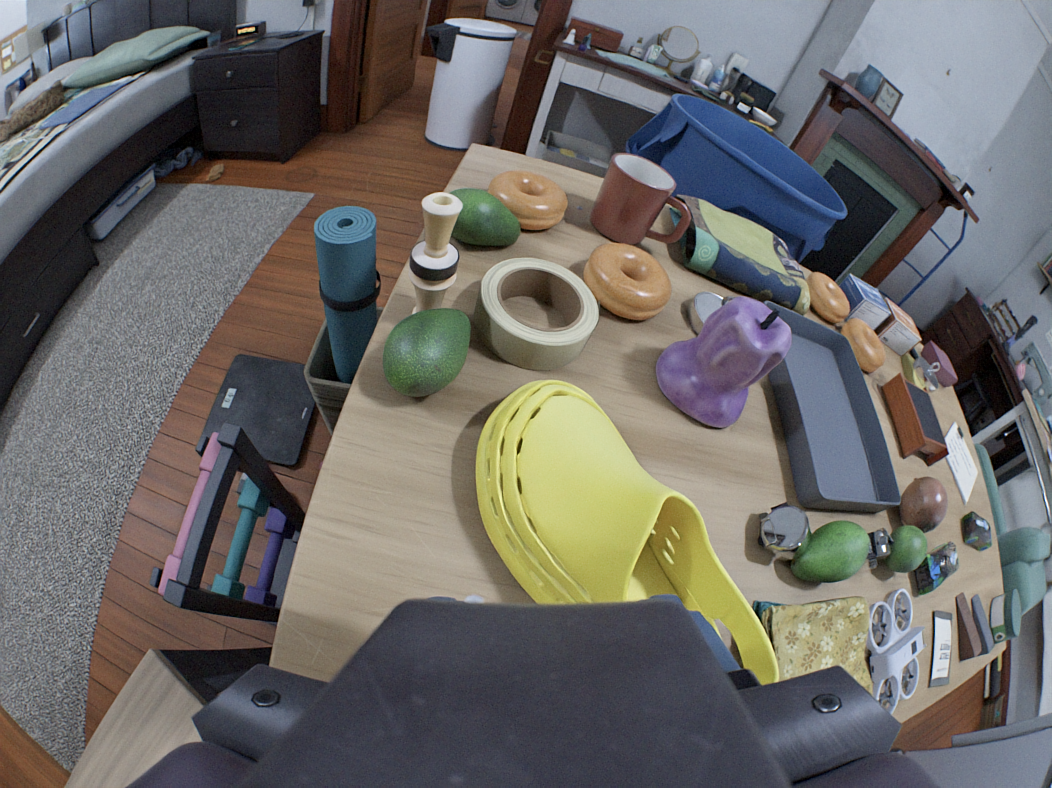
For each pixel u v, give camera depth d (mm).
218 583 453
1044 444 689
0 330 603
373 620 231
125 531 733
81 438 784
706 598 233
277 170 1568
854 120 1083
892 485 372
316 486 266
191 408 957
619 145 1805
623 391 371
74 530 661
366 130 1892
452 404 324
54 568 580
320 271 619
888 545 304
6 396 678
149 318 1041
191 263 1192
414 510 275
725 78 1374
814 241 950
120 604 637
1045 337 1197
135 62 837
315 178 1578
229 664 335
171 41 923
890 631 286
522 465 254
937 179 1115
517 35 4220
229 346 1083
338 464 278
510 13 4910
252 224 1350
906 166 1136
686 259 504
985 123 733
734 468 358
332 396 824
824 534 298
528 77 1543
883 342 600
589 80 1234
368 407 305
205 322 1094
